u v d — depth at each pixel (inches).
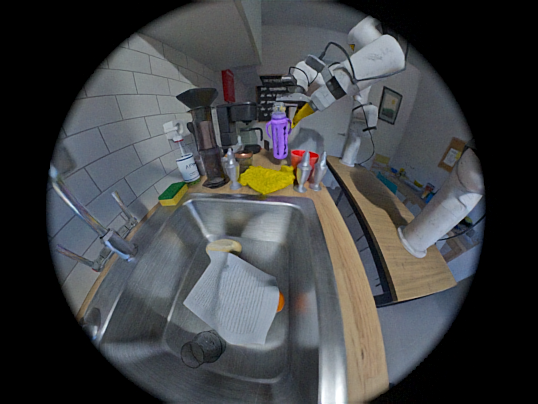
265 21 16.64
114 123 4.81
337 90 6.09
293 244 13.06
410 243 7.36
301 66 9.39
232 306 8.13
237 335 6.49
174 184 13.29
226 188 14.51
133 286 5.20
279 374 4.58
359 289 5.25
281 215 12.94
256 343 6.88
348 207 64.65
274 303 8.51
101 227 4.05
